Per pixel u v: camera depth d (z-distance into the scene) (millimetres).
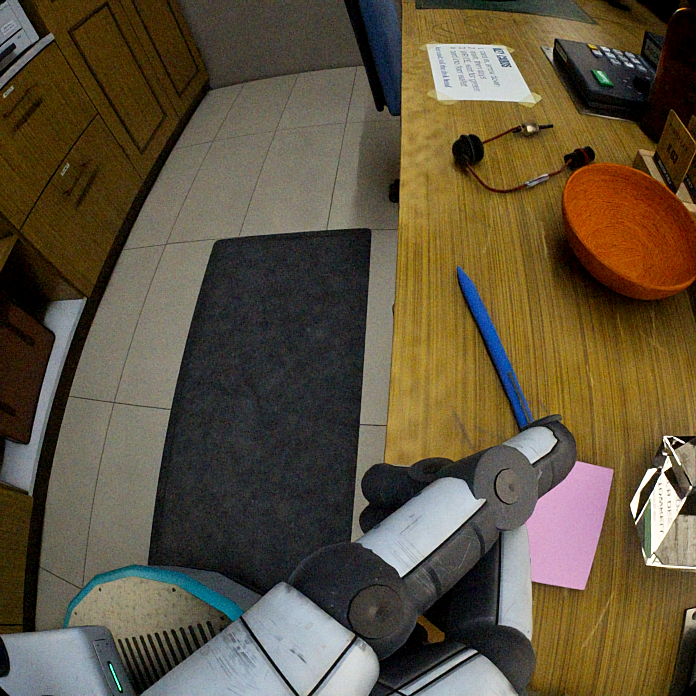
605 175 272
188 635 636
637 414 234
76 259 1209
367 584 78
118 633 645
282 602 77
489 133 372
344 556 86
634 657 162
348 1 606
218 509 1005
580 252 246
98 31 1046
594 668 167
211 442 1090
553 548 203
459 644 77
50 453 1144
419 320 294
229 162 1627
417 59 462
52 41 862
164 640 634
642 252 275
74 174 1139
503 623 82
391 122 1568
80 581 956
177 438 1112
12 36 744
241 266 1340
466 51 459
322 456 1027
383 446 1018
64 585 953
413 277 310
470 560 92
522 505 102
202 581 721
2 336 978
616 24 497
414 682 66
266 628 71
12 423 996
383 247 1281
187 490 1039
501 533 115
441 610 155
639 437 228
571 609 191
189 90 1748
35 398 1111
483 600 90
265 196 1481
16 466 1034
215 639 73
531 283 291
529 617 85
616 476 221
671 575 181
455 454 249
